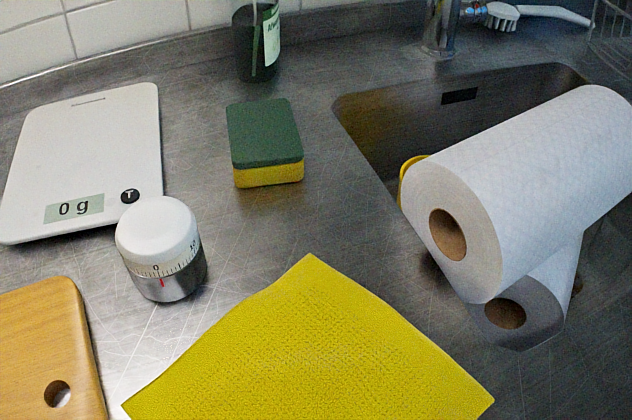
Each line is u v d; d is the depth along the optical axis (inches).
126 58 21.89
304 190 17.39
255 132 17.63
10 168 17.39
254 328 13.49
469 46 25.33
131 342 13.21
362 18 25.18
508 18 25.90
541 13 26.84
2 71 19.83
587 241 23.80
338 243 15.76
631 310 13.67
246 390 11.93
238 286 14.62
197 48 23.05
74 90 21.88
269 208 16.80
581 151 13.79
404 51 24.55
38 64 20.50
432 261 15.25
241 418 11.59
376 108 22.82
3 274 14.67
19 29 18.83
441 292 14.44
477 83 24.02
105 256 15.32
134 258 12.62
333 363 12.48
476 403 11.85
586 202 13.82
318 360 12.62
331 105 20.97
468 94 24.30
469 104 24.88
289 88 21.90
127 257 12.72
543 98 26.71
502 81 24.56
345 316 13.84
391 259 15.32
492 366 12.69
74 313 13.07
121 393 12.11
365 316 13.82
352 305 14.07
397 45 25.00
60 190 16.45
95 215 15.61
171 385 12.26
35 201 16.08
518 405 11.82
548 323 16.63
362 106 22.43
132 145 18.10
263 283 14.70
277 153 16.82
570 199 13.41
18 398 11.10
